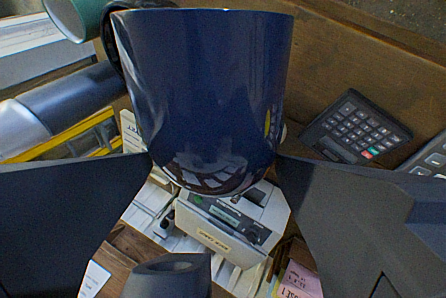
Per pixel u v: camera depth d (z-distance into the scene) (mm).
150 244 701
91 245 76
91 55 1544
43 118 330
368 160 304
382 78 244
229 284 708
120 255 564
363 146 292
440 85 223
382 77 243
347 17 500
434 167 267
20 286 53
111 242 679
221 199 399
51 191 60
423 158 267
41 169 56
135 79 73
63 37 1339
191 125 73
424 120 251
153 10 58
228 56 63
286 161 100
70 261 68
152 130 80
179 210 453
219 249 499
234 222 409
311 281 526
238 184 100
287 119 341
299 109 319
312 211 78
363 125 273
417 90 236
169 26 59
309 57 266
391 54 226
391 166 309
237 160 85
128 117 538
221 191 102
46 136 343
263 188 434
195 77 65
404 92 243
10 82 1197
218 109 71
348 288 60
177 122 74
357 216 55
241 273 740
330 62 258
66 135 1634
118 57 334
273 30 67
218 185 95
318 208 74
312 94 295
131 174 97
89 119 1782
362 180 53
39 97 331
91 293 590
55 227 62
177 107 71
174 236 767
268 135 89
